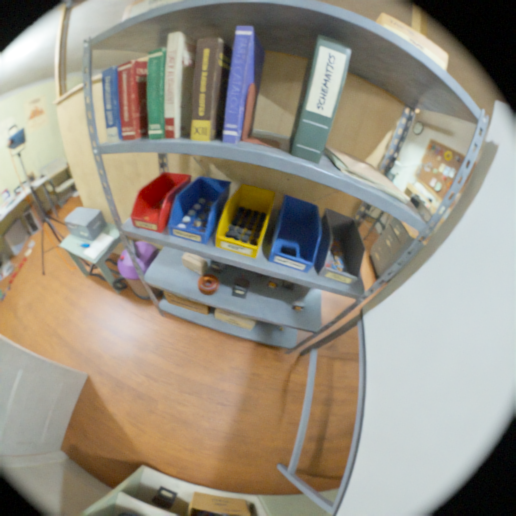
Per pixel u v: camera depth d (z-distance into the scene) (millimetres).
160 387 942
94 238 1070
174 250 1046
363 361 519
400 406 250
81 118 564
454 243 232
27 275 1189
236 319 1060
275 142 401
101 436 591
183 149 337
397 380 314
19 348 337
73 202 2159
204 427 814
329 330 1339
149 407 836
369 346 515
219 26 158
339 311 1466
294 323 834
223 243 577
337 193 676
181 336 1198
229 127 309
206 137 326
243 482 558
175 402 895
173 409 862
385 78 188
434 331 253
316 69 173
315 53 145
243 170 727
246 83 242
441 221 1016
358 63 189
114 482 362
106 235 1103
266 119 534
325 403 949
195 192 704
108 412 730
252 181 757
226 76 254
